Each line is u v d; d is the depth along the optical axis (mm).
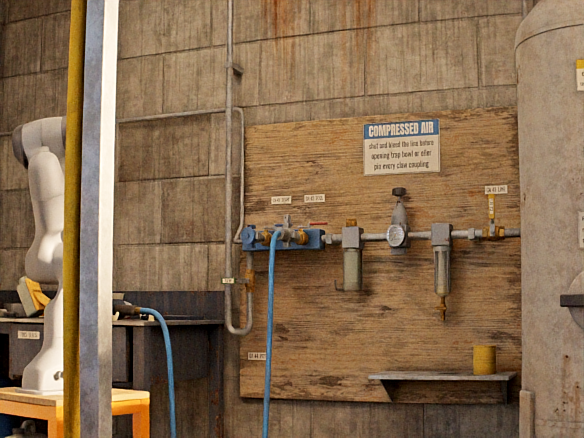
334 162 3440
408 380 3271
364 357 3342
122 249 3804
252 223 3555
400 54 3391
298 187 3490
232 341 3579
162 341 3159
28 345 3130
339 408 3388
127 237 3799
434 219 3276
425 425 3261
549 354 2512
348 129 3427
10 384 3547
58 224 2608
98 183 1425
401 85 3381
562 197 2502
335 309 3399
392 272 3323
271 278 3041
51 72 4023
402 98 3377
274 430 3483
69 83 1472
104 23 1444
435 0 3351
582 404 2419
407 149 3330
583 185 2459
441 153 3282
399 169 3336
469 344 3194
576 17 2494
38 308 3343
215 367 3477
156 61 3804
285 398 3451
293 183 3499
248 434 3524
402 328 3294
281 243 3383
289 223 3178
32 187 2581
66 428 1458
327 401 3409
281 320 3480
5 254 4053
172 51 3779
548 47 2558
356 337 3359
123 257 3800
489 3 3269
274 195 3527
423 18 3365
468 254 3218
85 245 1427
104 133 1437
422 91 3353
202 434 3602
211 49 3707
